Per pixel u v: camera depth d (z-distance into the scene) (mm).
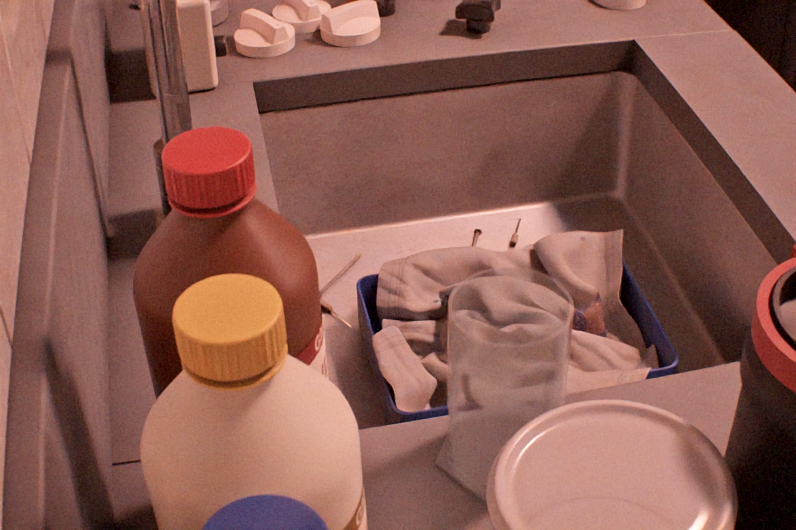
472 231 1129
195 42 971
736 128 935
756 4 2634
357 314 1033
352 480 424
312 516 317
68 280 589
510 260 1010
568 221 1138
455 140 1098
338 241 1121
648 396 686
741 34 2746
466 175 1124
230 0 1159
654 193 1080
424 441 663
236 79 1019
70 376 545
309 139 1064
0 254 492
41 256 546
